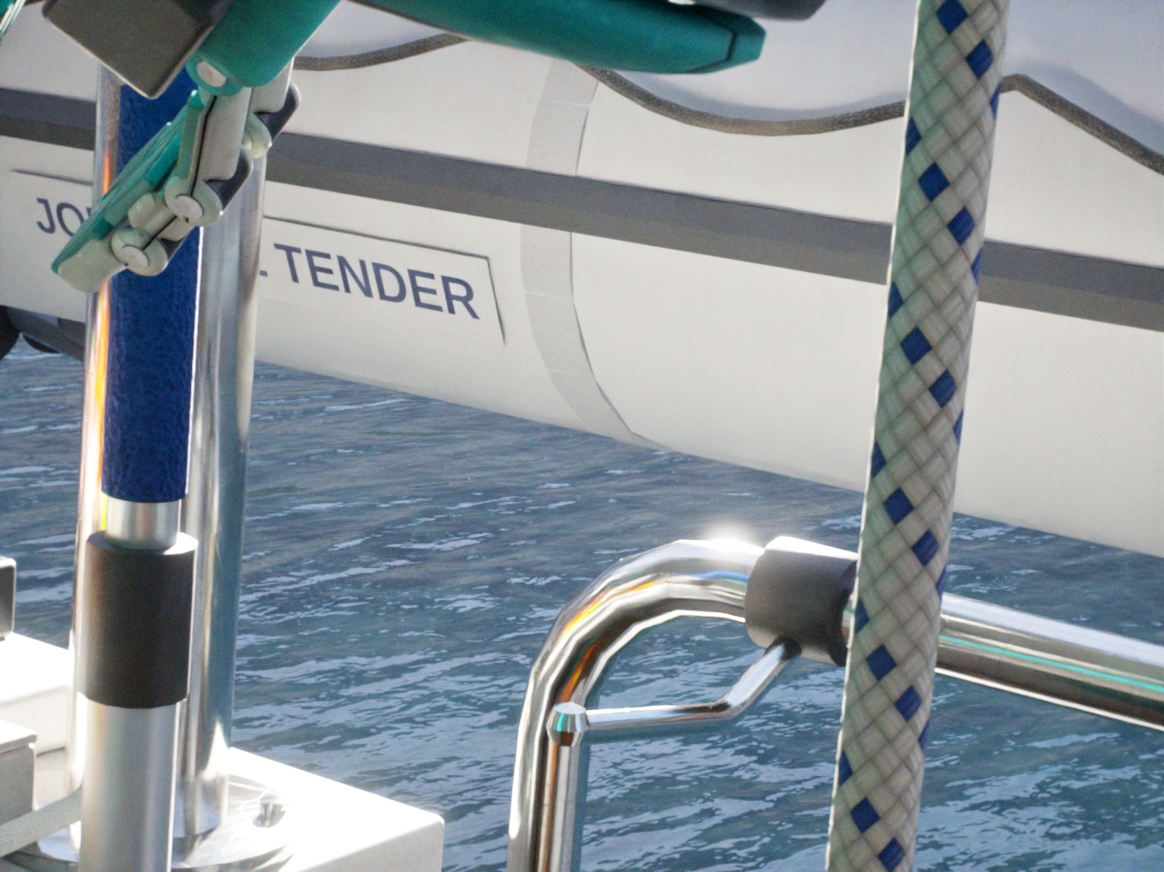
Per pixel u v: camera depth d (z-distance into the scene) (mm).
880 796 314
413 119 2070
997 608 887
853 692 314
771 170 1897
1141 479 1804
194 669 995
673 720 860
